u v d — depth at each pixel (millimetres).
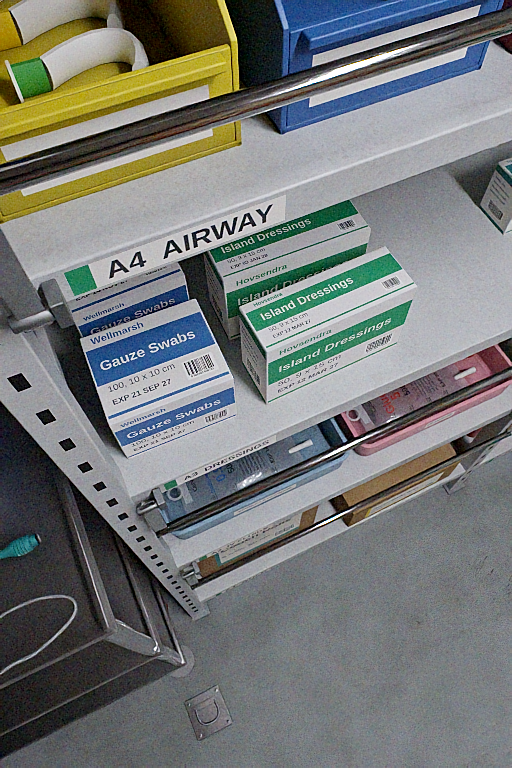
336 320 562
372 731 1232
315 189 339
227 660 1299
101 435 626
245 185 329
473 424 1022
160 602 1168
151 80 279
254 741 1225
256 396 647
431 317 696
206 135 328
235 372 662
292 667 1291
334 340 590
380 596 1361
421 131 349
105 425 632
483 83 370
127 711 1253
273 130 351
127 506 608
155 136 241
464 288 716
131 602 905
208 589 1238
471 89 367
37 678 855
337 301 572
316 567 1393
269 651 1307
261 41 322
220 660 1299
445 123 352
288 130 348
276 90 251
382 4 308
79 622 593
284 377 605
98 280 321
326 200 351
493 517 1447
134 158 319
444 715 1244
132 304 621
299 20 398
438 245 749
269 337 552
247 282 603
